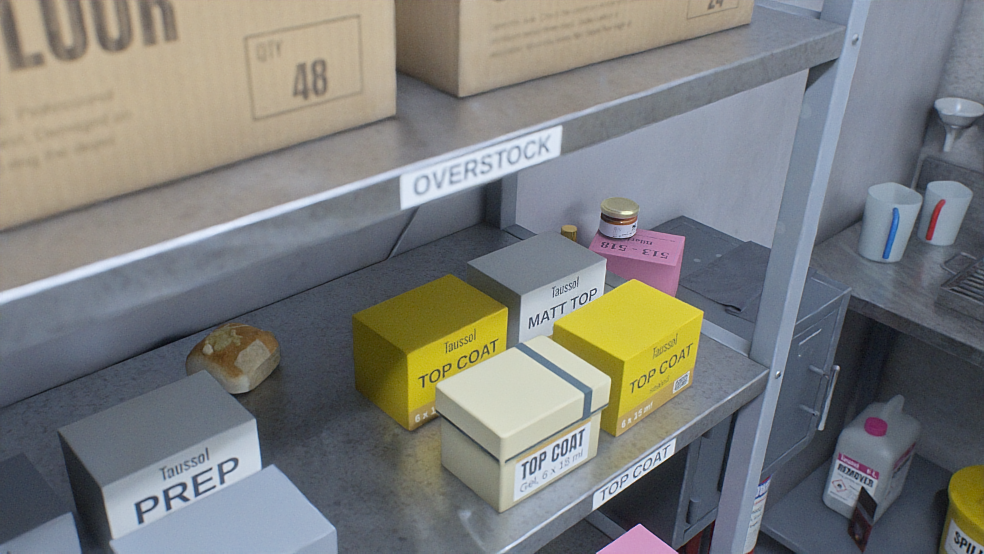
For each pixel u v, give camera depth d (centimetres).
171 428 74.1
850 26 81.0
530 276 96.4
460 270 114.7
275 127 52.6
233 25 48.5
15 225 44.4
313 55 52.6
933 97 218.8
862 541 219.5
